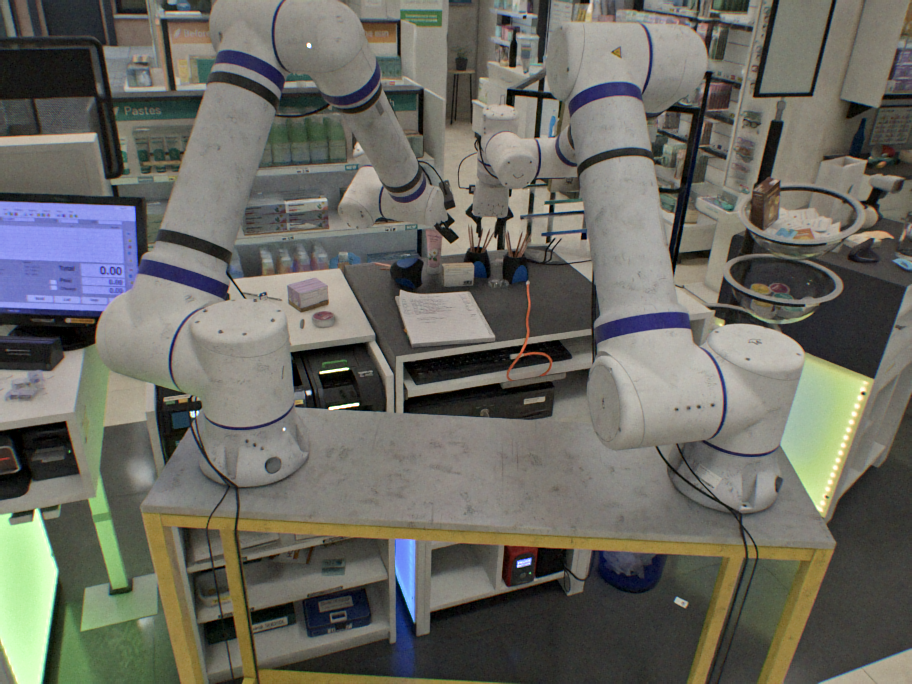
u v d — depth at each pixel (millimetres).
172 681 2071
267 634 2140
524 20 7381
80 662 2110
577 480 1326
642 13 5143
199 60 3196
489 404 1922
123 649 2156
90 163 1747
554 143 1825
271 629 2156
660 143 5285
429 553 2095
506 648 2219
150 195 3364
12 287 1680
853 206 2071
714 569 2540
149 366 1244
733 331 1247
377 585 2291
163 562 1281
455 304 1982
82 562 2448
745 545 1194
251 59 1316
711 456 1254
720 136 4886
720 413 1163
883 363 2421
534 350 1984
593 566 2531
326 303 2041
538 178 1921
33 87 1757
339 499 1255
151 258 1266
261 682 1875
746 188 4215
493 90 7057
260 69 1324
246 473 1259
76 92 1792
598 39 1249
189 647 1394
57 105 1790
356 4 7600
